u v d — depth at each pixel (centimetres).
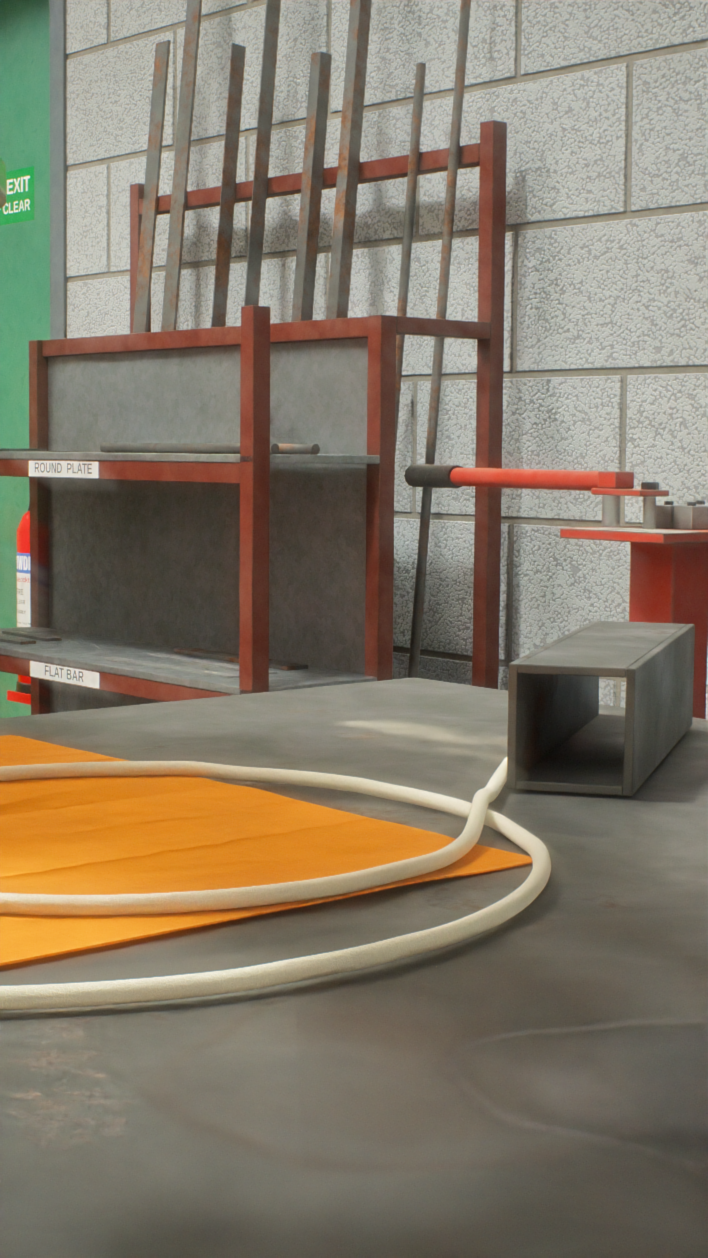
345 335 273.8
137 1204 26.6
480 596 285.6
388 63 306.6
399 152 306.0
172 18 351.0
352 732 71.5
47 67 414.2
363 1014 35.8
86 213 376.4
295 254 328.0
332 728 72.5
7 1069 32.3
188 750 66.9
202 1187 27.2
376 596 270.4
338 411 277.8
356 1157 28.5
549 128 280.8
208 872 47.0
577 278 278.4
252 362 252.0
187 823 52.9
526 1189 27.3
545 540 286.4
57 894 44.4
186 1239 25.4
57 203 382.9
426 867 46.7
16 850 49.1
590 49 273.8
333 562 280.6
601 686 279.4
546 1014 35.9
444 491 302.6
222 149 341.6
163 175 355.9
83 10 373.3
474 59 291.7
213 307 324.2
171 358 308.9
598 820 54.8
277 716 75.6
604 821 54.7
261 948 40.4
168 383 309.9
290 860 48.5
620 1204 26.7
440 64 297.5
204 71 344.4
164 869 47.3
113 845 49.9
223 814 54.3
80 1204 26.6
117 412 321.7
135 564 320.2
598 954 40.2
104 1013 35.6
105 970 38.6
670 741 66.8
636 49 267.3
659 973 38.7
